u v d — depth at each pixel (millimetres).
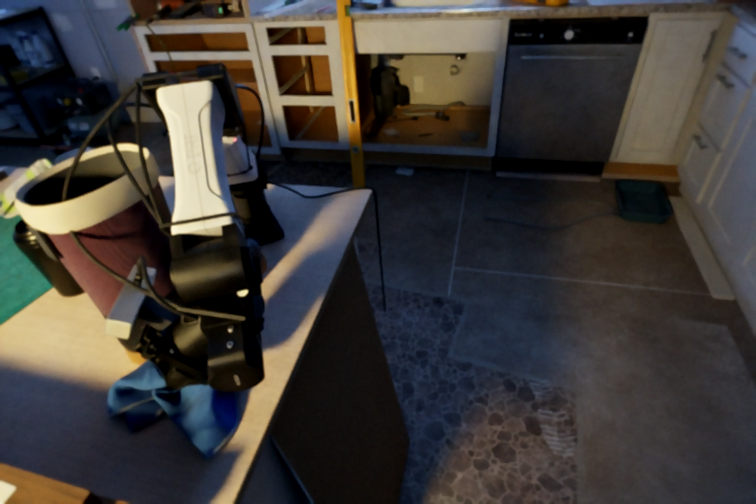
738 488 1309
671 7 1966
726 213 1828
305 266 808
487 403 1570
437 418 1539
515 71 2268
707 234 2135
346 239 861
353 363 983
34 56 3562
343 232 879
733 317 1788
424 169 2871
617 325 1796
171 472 534
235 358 442
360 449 1022
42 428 592
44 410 613
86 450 563
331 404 866
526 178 2701
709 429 1448
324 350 837
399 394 1621
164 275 602
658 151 2376
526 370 1664
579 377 1626
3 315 760
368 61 3024
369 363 1089
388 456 1240
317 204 965
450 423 1522
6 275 845
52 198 542
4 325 747
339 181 2827
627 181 2495
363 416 1043
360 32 2349
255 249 761
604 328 1789
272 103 2752
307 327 695
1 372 670
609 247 2163
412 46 2333
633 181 2487
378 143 2774
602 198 2484
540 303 1915
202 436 540
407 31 2292
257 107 3456
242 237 481
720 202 1882
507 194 2581
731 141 1826
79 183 567
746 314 1776
